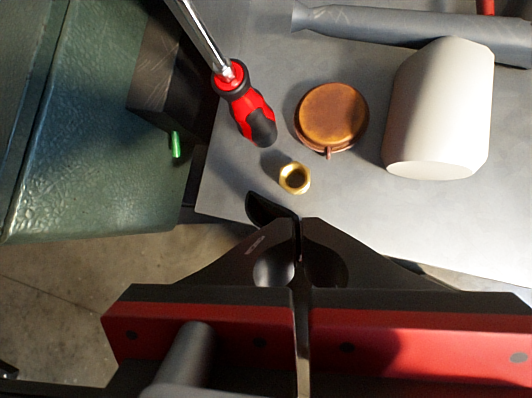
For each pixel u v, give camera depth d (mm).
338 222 210
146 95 252
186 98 280
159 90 248
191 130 302
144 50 260
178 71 258
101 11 216
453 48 152
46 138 192
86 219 239
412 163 160
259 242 96
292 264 104
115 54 237
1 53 184
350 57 227
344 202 211
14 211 182
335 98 205
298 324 1008
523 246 178
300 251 110
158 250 1204
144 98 252
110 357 1190
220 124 249
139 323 50
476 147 141
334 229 102
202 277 76
